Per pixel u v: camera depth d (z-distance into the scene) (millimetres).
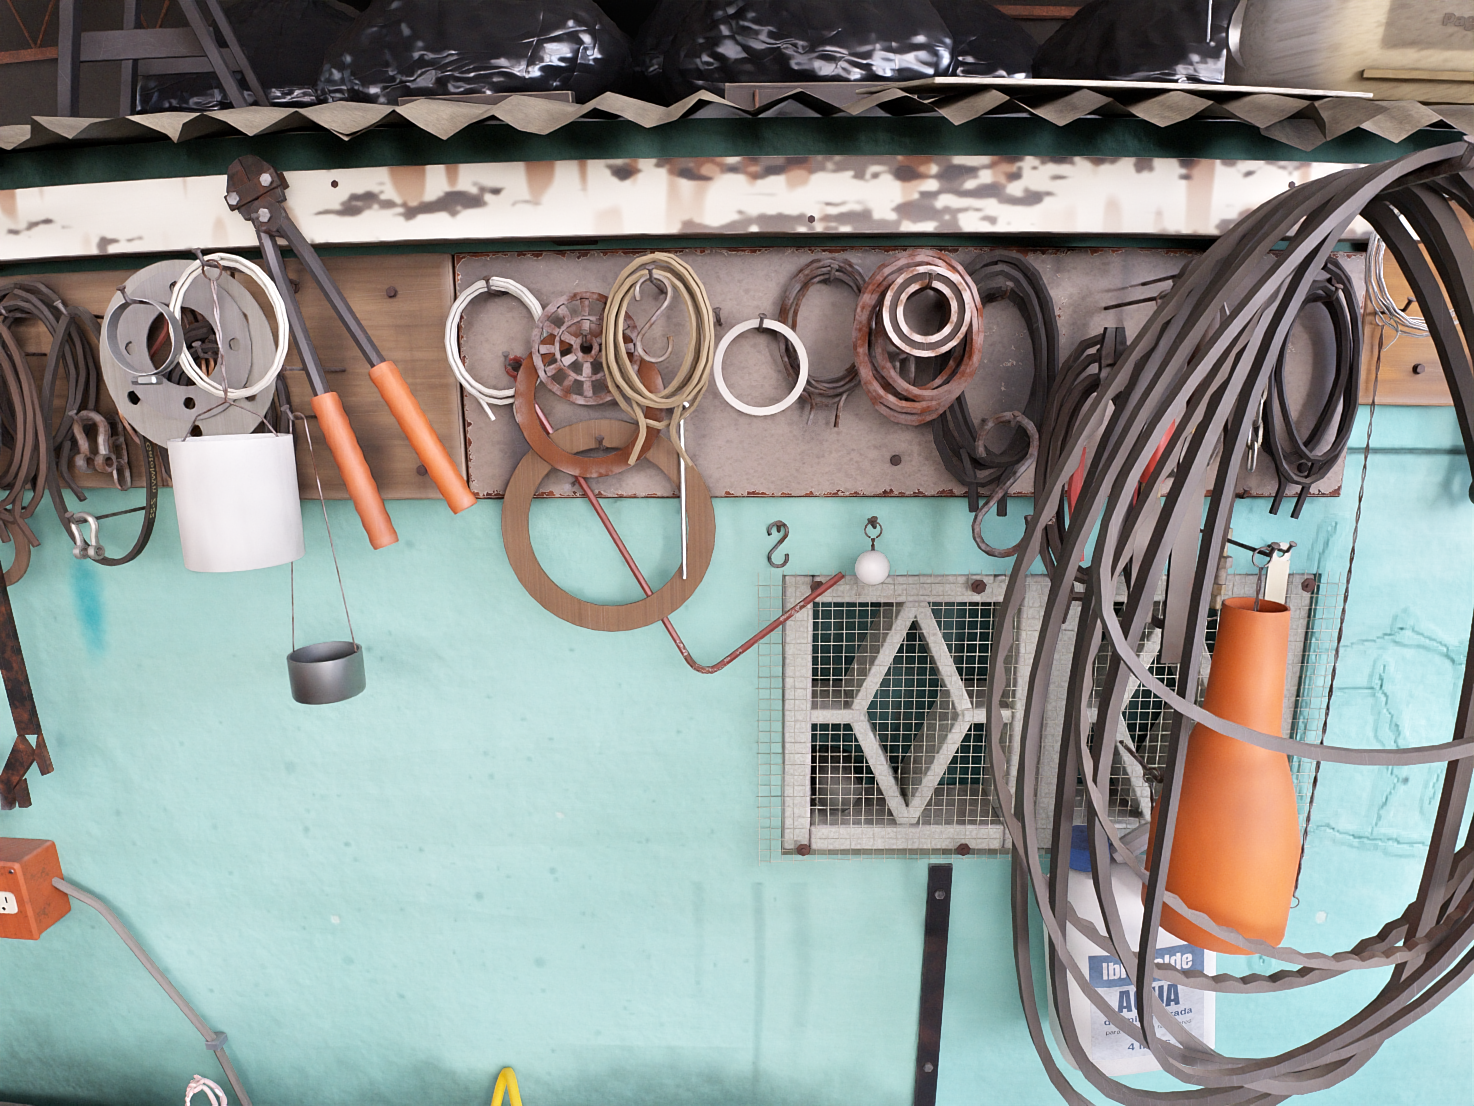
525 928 925
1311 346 748
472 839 902
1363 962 614
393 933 932
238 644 860
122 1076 993
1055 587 577
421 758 883
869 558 777
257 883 923
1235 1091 700
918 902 906
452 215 686
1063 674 852
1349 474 794
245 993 957
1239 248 557
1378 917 899
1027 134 736
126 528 836
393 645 856
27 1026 982
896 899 905
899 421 712
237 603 851
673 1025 949
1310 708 847
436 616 848
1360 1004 925
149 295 684
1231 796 648
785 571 829
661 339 762
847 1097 966
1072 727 626
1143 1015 608
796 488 788
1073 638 843
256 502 643
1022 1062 949
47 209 690
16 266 781
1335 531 806
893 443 777
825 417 774
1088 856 788
